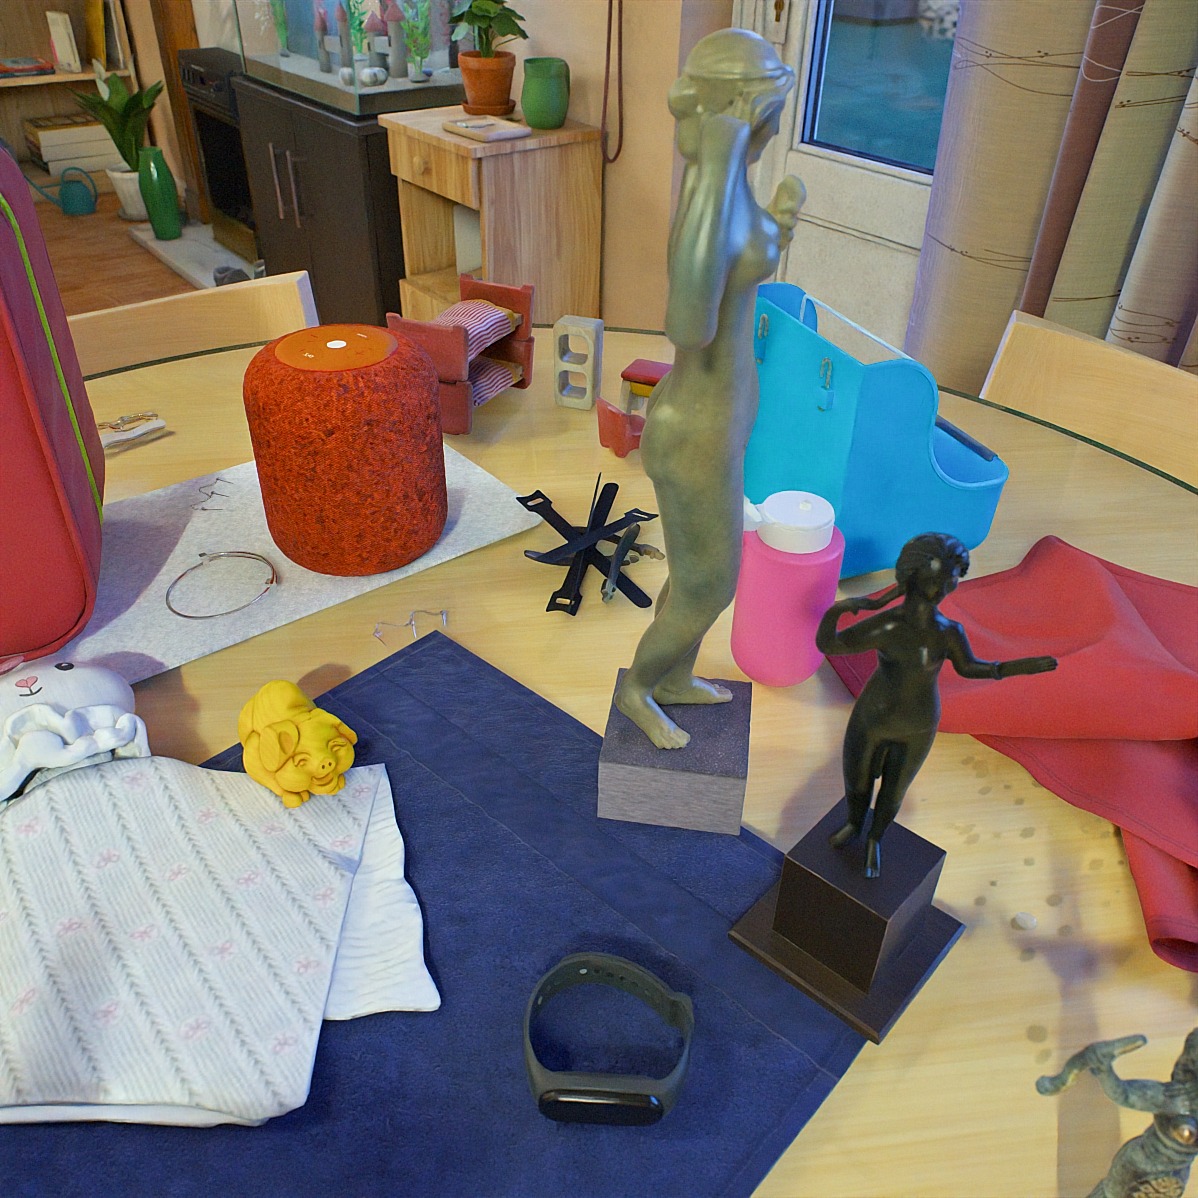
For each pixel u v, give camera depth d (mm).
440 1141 385
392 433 622
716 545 438
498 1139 386
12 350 511
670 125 1917
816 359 634
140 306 1051
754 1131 390
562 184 2045
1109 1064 299
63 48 4033
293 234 2583
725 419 403
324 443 611
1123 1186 336
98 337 1045
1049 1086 313
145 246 3669
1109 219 1192
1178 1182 326
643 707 498
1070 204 1221
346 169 2232
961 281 1420
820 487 660
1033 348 983
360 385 606
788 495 567
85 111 4370
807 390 651
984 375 1465
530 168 1985
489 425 895
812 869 421
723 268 323
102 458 708
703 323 329
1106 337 1217
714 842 504
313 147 2324
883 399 608
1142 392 967
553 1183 373
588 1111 383
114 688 533
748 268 364
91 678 530
